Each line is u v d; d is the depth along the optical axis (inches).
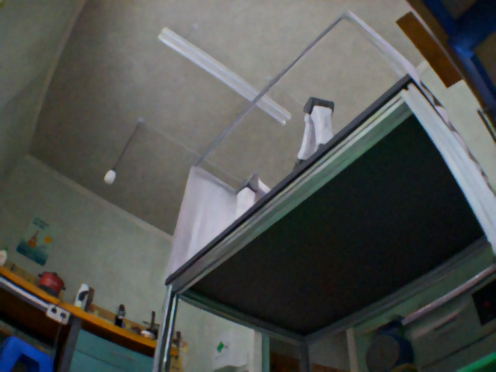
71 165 151.69
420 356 45.88
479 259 66.04
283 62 118.37
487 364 13.22
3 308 65.45
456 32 21.02
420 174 35.33
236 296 52.63
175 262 56.31
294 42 112.75
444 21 20.81
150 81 123.45
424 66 113.44
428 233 42.11
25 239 124.59
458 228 41.46
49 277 62.62
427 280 47.61
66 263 134.09
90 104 129.23
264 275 48.44
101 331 65.25
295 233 42.17
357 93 125.64
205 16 106.17
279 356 184.58
